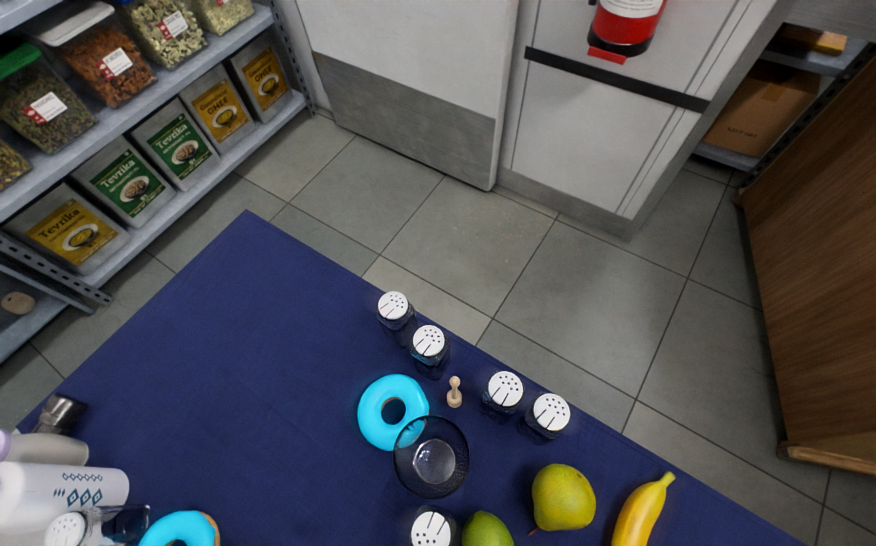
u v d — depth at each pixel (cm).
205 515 49.5
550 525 44.3
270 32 193.9
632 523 44.4
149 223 171.6
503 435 52.6
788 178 138.0
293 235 177.6
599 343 143.6
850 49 128.4
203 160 178.7
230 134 186.2
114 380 60.4
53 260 165.7
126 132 150.8
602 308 150.0
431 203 180.5
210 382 59.2
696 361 138.0
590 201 158.5
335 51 165.4
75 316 165.7
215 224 184.0
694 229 163.6
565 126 138.5
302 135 208.9
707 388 133.4
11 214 126.2
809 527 113.4
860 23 82.3
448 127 161.1
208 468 53.4
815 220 123.1
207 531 47.2
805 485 118.3
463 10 118.7
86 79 132.9
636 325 145.8
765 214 146.9
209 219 185.8
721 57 97.9
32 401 149.1
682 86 107.7
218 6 157.0
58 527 41.8
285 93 199.0
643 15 86.9
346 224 178.3
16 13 106.9
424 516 39.8
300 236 177.0
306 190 190.0
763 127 154.0
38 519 41.4
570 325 147.7
